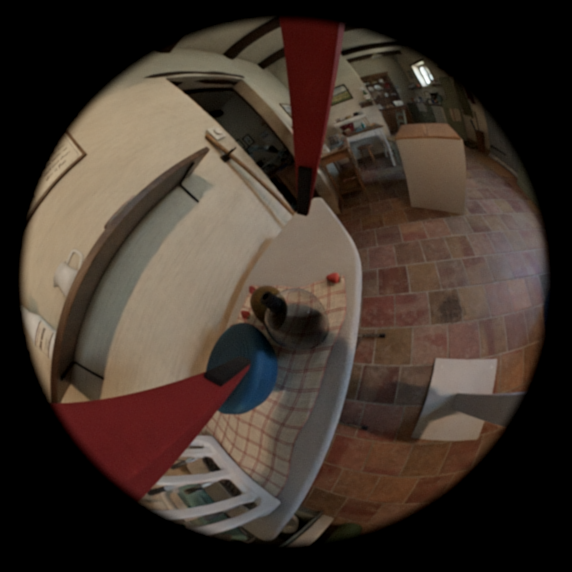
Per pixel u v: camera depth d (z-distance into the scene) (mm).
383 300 1048
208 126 482
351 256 337
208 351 479
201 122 446
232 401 211
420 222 1122
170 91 244
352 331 251
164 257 396
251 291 446
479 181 663
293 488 110
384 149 1949
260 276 503
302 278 390
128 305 295
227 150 539
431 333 703
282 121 1071
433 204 1023
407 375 672
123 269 289
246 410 213
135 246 319
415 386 600
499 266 431
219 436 244
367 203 1715
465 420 227
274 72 1100
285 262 466
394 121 2332
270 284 451
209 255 525
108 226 172
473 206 719
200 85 438
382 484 261
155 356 333
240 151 653
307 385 236
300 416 205
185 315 436
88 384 127
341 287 307
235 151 626
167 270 402
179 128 369
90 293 183
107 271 247
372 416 647
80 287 125
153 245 366
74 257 154
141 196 227
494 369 244
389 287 1065
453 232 843
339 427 708
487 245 553
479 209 658
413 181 1009
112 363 218
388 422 563
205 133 477
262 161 2964
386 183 1701
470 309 558
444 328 652
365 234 1484
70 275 114
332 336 264
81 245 172
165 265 398
